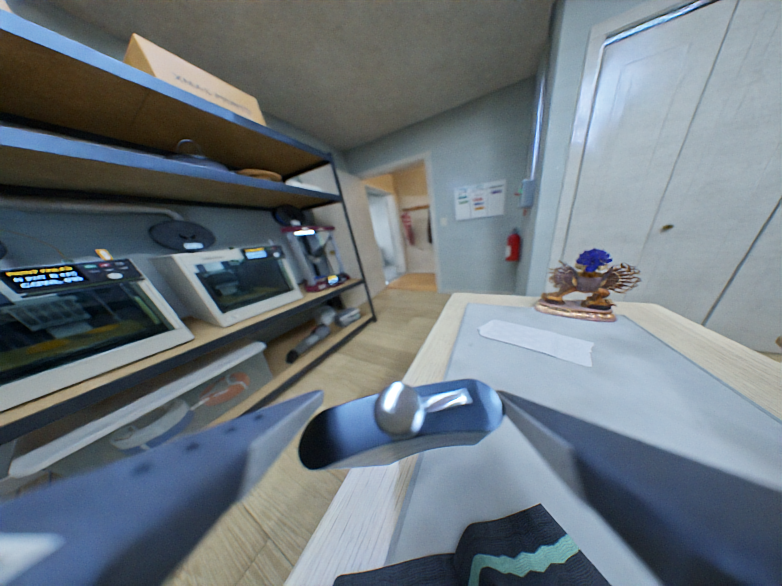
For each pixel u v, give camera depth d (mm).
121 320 763
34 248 700
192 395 948
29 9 680
